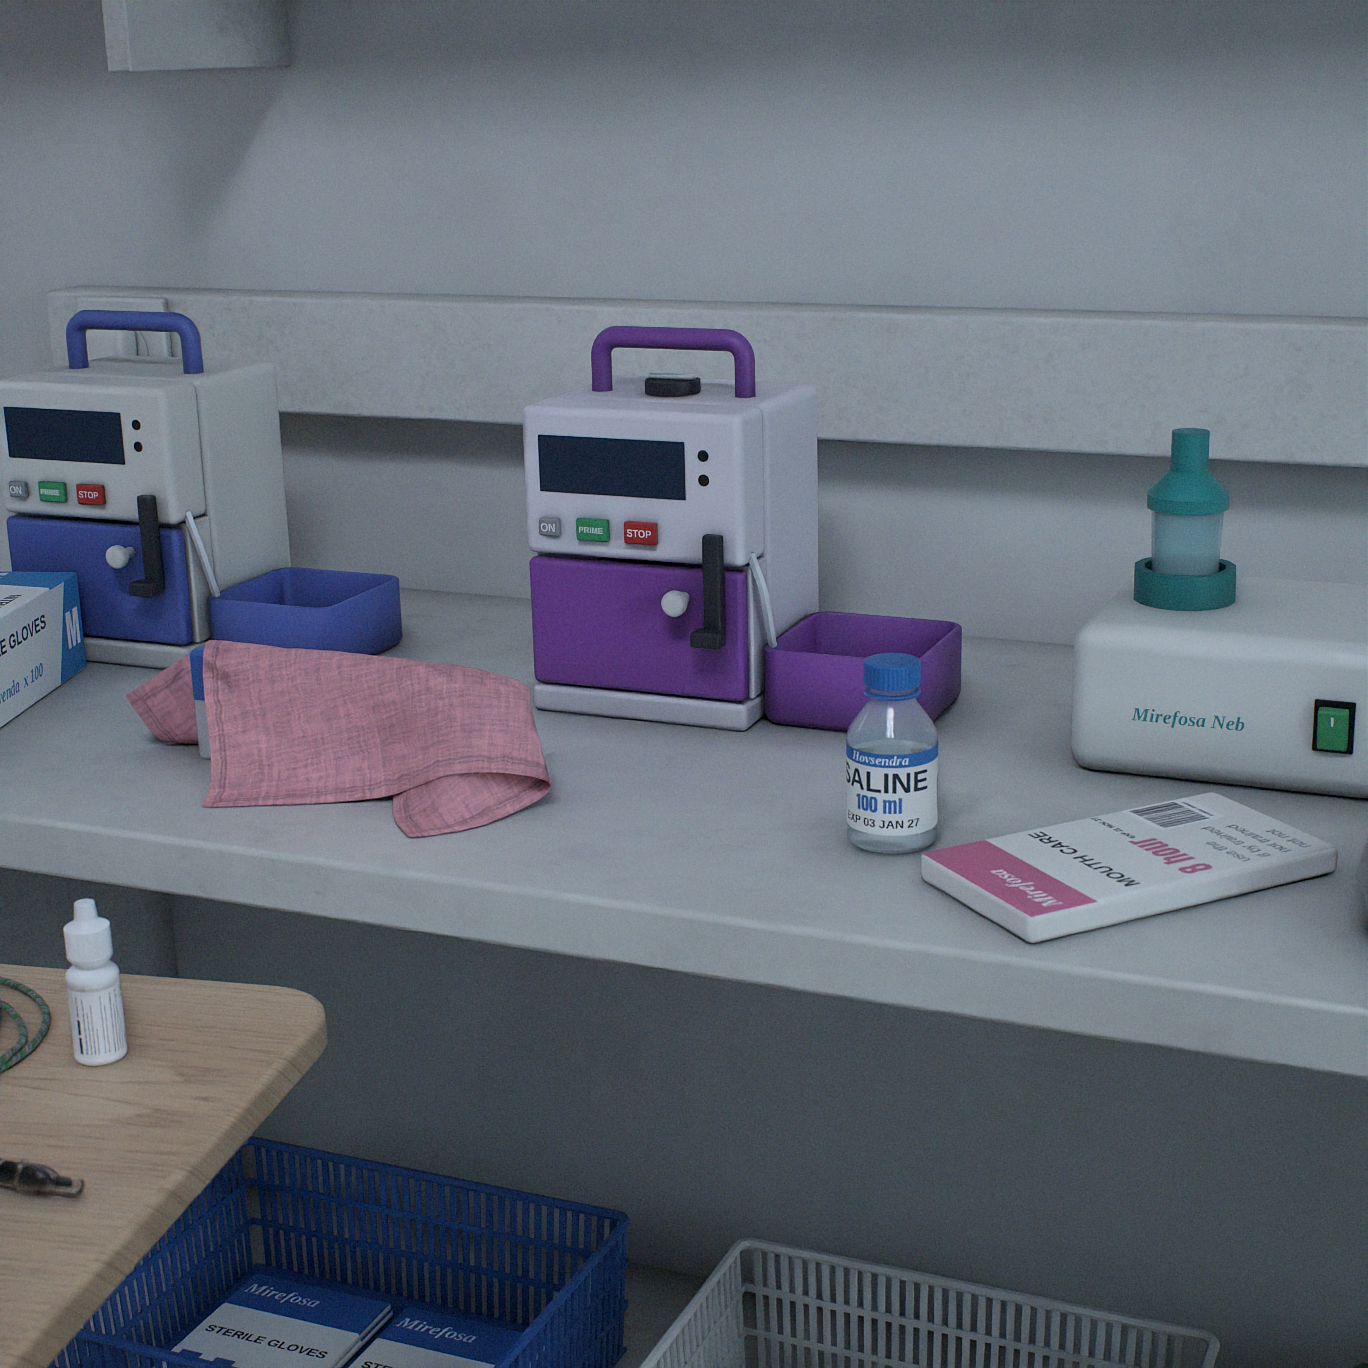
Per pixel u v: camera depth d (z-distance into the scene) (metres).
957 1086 1.684
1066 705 1.408
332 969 1.899
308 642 1.506
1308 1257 1.606
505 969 1.825
